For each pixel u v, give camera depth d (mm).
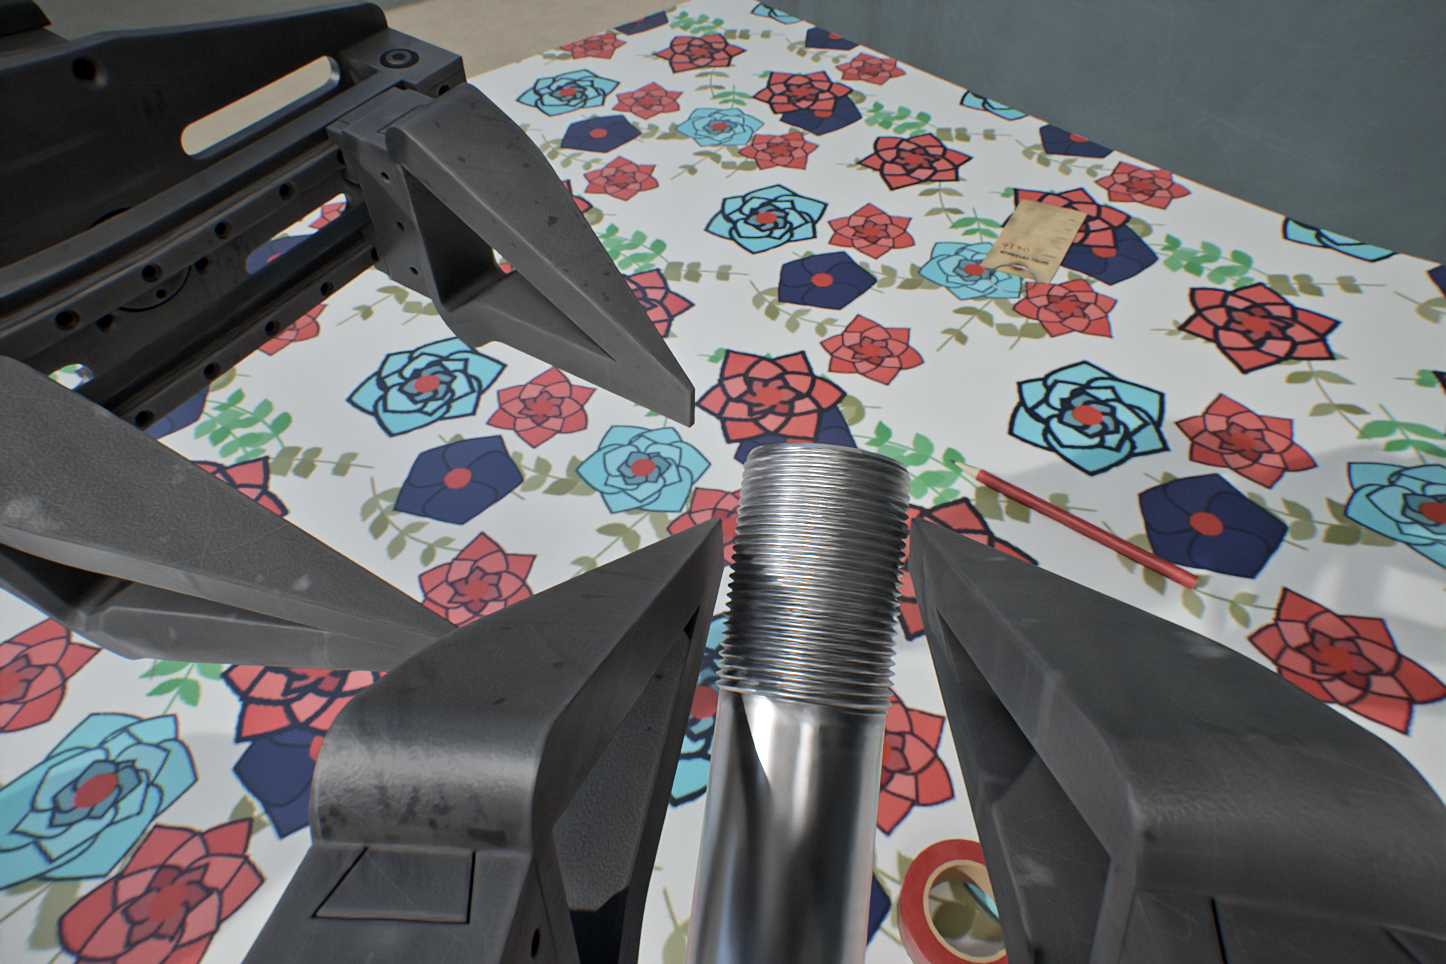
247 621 135
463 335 203
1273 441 517
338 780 73
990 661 100
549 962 77
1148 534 476
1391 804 64
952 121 795
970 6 938
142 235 156
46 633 467
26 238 160
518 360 599
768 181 742
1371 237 752
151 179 172
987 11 925
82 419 123
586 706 82
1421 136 704
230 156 170
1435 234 724
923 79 853
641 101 851
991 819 104
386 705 77
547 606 102
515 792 71
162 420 573
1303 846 64
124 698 438
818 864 117
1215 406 539
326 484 529
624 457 533
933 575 126
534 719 75
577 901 100
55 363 172
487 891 69
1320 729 69
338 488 526
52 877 386
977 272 642
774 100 839
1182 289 617
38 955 368
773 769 120
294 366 604
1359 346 568
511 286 191
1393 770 66
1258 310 597
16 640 465
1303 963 62
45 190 159
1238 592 450
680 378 159
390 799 72
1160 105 829
